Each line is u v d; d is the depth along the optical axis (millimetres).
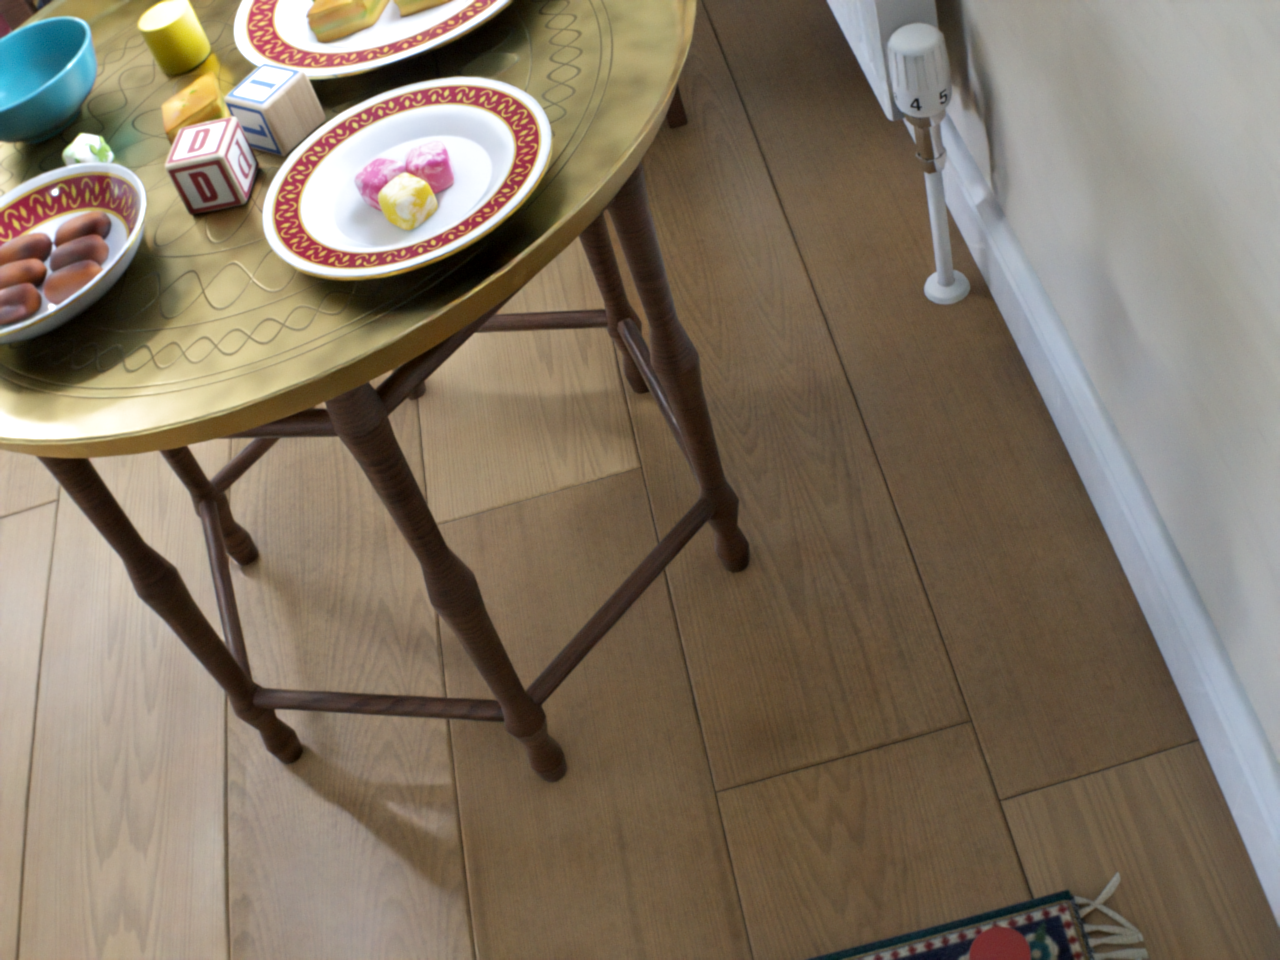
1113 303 1010
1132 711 1051
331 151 869
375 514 1345
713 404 1336
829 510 1231
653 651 1182
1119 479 1080
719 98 1624
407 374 848
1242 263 743
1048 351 1194
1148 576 1057
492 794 1131
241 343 805
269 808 1168
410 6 967
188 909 1123
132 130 982
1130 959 935
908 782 1059
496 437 1372
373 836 1130
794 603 1181
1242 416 809
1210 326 822
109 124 996
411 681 1217
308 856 1131
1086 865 986
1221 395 836
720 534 1180
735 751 1108
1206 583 966
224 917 1111
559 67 903
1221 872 957
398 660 1234
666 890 1048
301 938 1086
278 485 1398
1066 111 984
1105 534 1153
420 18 965
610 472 1313
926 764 1064
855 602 1168
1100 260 1011
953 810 1036
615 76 883
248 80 906
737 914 1024
